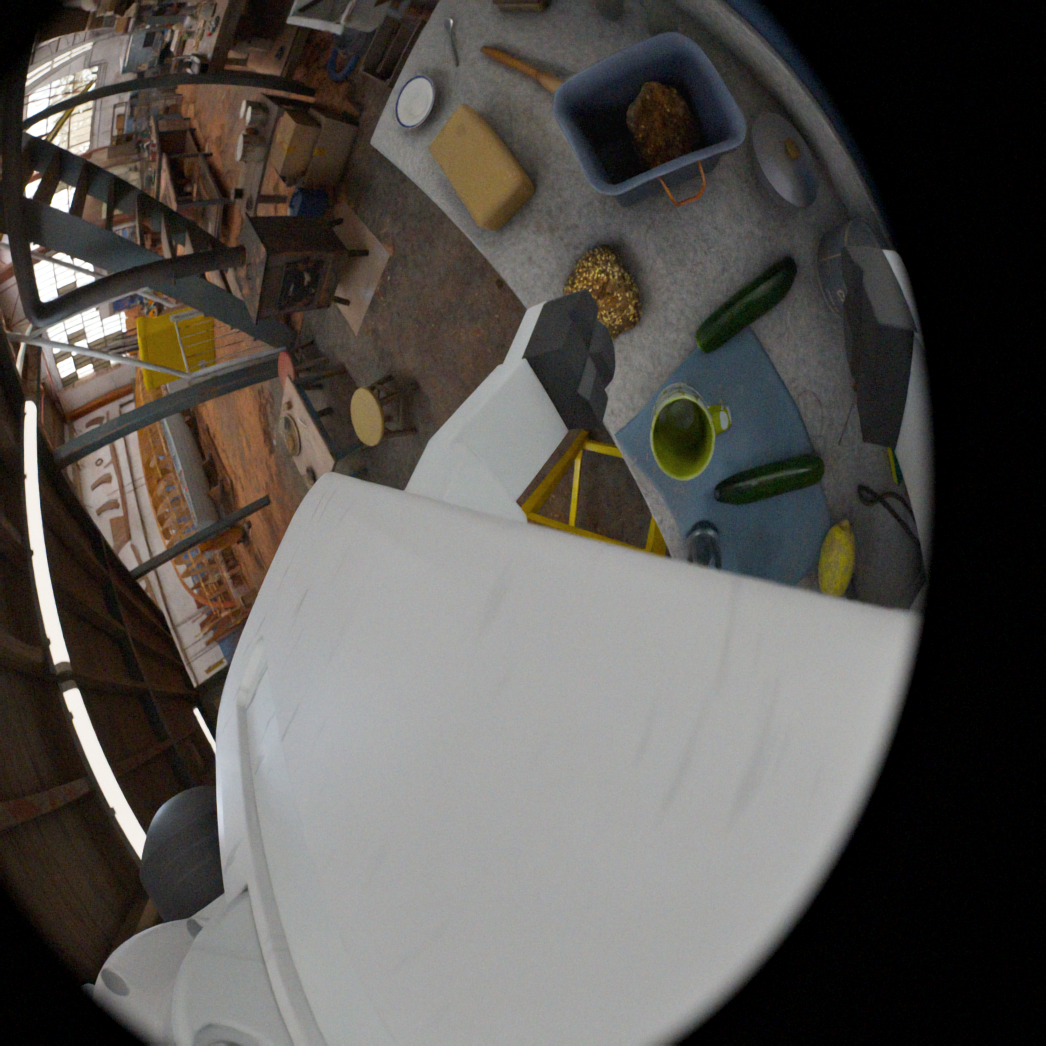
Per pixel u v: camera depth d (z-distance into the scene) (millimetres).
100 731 954
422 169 502
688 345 314
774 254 173
